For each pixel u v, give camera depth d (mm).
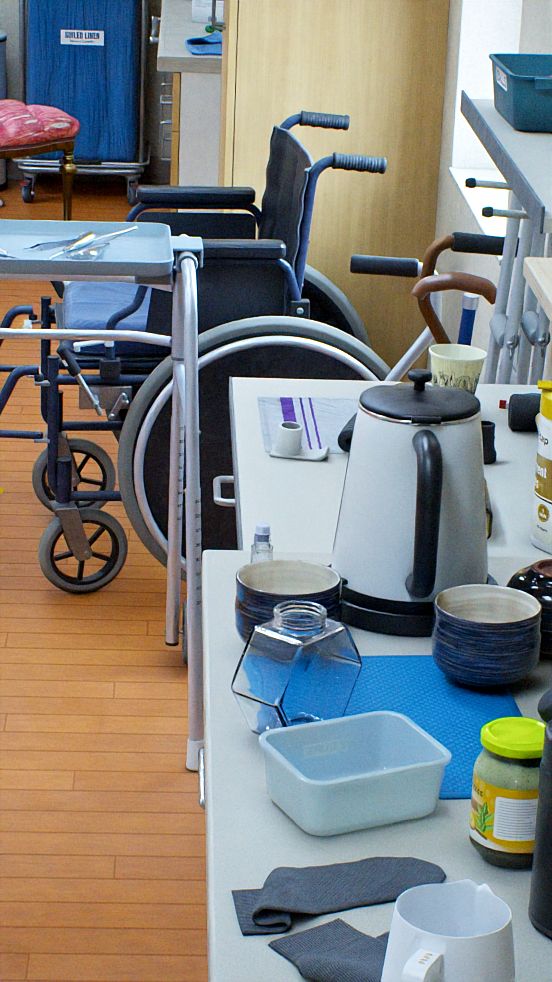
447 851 1824
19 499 5251
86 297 4771
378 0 5039
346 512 2265
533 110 2977
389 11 5048
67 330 4237
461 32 4851
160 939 3422
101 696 4241
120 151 8241
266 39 5057
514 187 2699
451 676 2107
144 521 4611
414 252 5231
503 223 4426
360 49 5073
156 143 8657
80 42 8099
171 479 4272
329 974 1620
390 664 2171
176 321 4167
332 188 5174
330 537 2728
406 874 1778
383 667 2163
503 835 1780
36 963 3344
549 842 1678
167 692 4269
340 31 5058
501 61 3141
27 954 3367
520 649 2086
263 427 3125
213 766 1952
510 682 2099
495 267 4231
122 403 4561
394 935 1524
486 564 2288
